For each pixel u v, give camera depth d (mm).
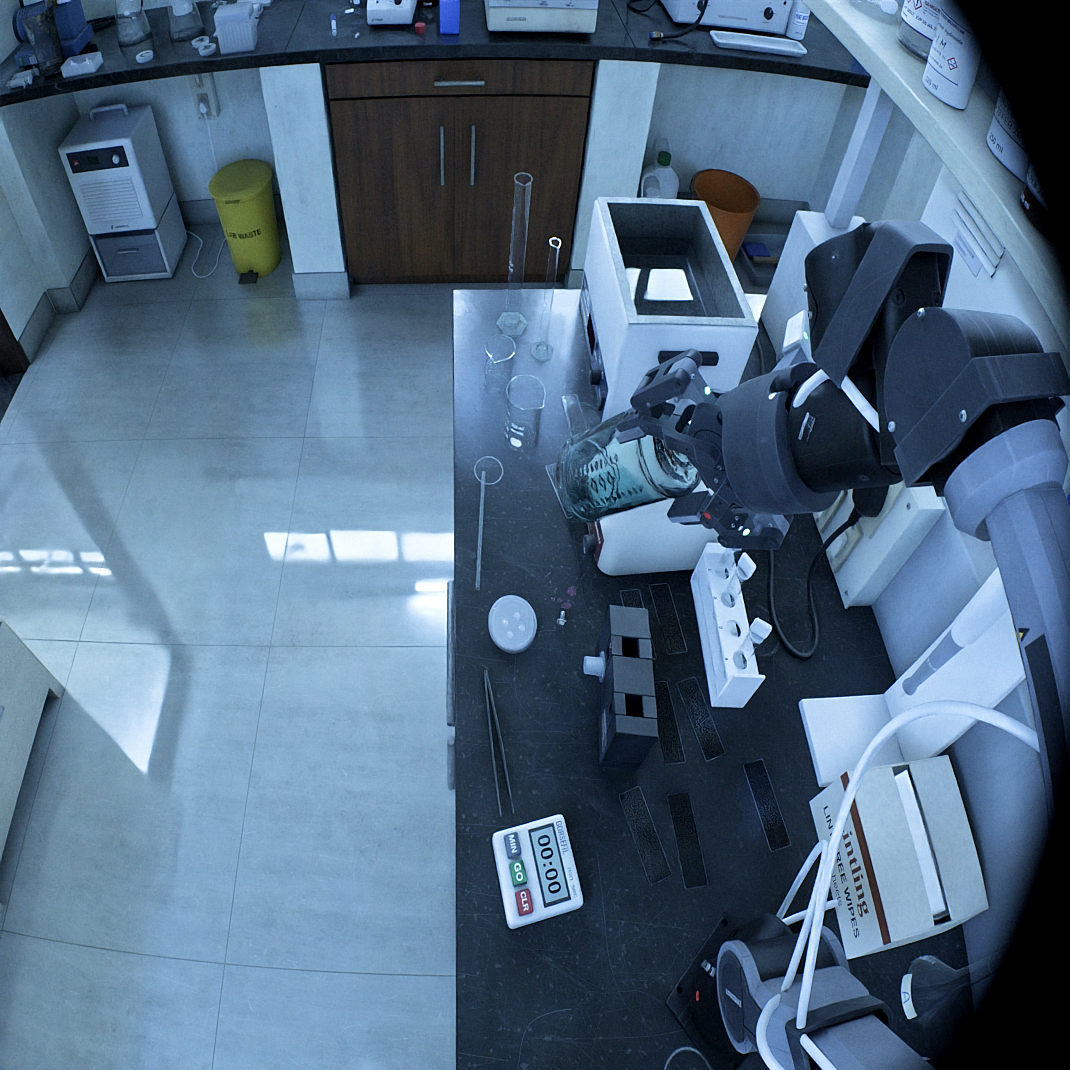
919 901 457
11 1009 1192
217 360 2248
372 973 1254
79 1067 1144
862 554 654
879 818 496
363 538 1824
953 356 220
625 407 803
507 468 808
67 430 2090
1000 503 206
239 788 1458
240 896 1333
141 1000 1220
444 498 1894
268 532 1843
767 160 2478
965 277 751
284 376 2193
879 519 618
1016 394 200
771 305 922
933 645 545
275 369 2213
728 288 766
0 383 2238
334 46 1784
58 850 1377
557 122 1957
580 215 2167
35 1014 1191
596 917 538
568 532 754
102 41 1968
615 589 711
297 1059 1171
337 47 1778
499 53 1781
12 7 2007
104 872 1354
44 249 2248
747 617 688
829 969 371
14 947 1260
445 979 1246
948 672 523
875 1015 330
